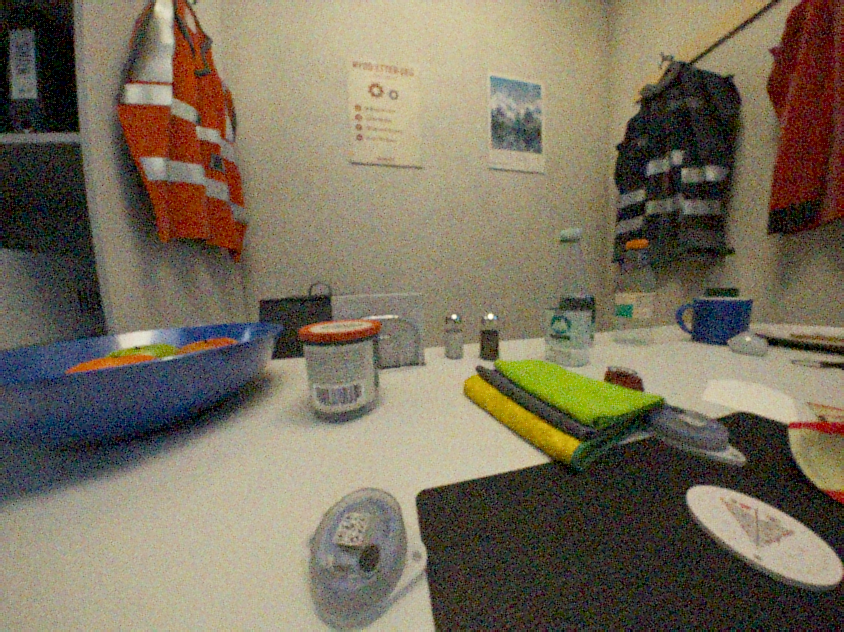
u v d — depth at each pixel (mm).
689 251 686
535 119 913
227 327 346
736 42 577
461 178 882
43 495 122
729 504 102
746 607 67
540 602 77
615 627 68
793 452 115
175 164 473
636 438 164
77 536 100
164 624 72
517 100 890
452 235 898
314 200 790
